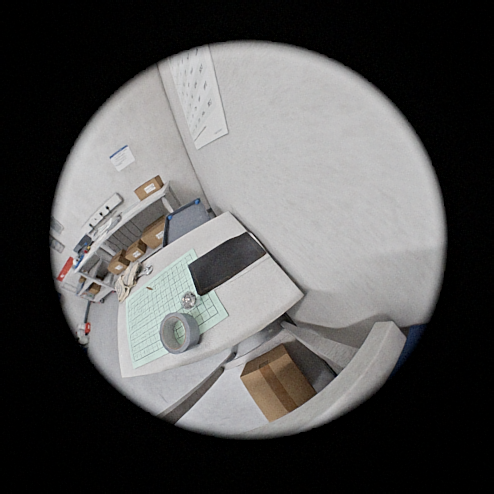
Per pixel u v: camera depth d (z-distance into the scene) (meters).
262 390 0.195
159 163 0.959
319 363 0.297
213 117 0.175
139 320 0.219
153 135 0.690
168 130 0.753
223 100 0.116
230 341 0.193
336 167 0.073
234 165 0.254
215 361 0.544
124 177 0.759
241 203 0.368
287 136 0.094
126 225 1.097
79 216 0.475
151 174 0.979
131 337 0.174
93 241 0.543
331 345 0.123
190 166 1.230
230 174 0.311
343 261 0.117
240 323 0.220
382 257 0.063
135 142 0.608
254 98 0.080
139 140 0.624
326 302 0.191
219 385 0.402
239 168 0.241
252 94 0.076
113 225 0.586
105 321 0.646
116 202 0.810
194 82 0.110
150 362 0.135
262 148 0.140
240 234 0.401
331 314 0.187
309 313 0.309
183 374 0.442
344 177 0.071
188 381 0.403
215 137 0.236
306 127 0.069
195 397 0.128
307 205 0.135
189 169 1.250
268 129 0.106
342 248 0.112
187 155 1.105
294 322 0.626
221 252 0.358
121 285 0.289
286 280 0.274
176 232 0.623
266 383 0.215
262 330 0.688
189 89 0.147
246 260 0.325
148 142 0.708
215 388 0.382
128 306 0.251
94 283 0.772
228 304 0.255
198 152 0.534
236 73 0.056
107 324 0.623
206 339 0.198
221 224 0.472
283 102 0.063
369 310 0.088
